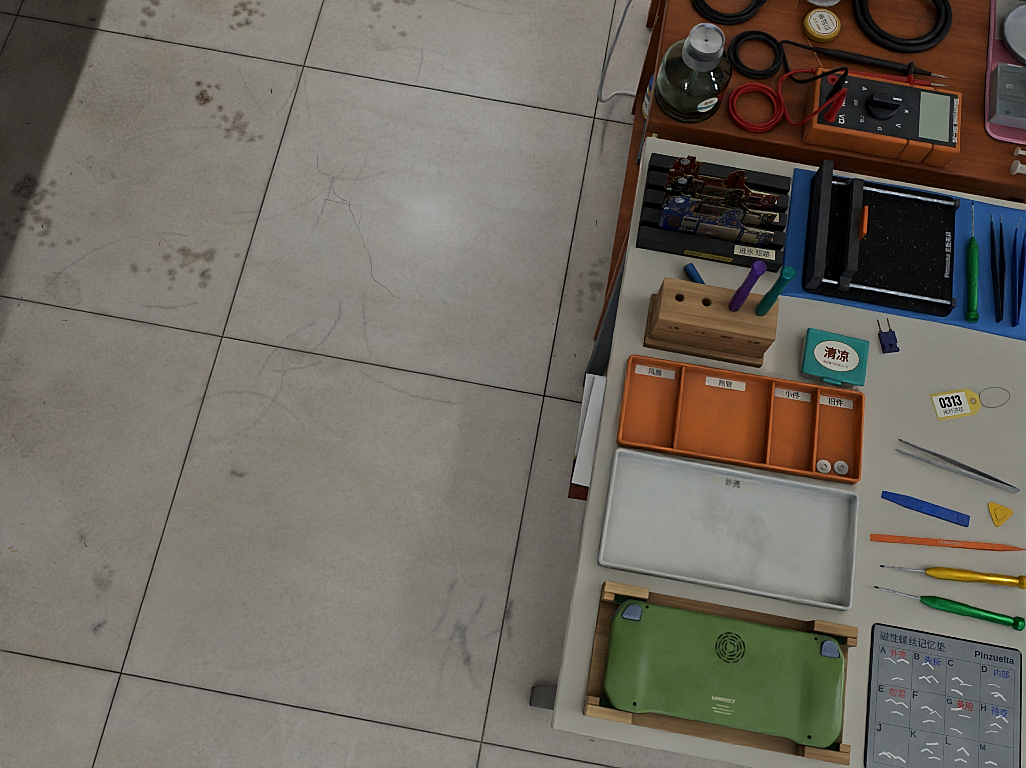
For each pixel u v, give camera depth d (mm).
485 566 1618
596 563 881
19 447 1651
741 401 934
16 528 1607
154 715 1523
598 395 1533
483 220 1825
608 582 847
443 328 1752
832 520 900
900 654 864
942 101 1017
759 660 825
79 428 1666
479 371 1728
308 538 1621
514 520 1645
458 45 1948
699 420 926
